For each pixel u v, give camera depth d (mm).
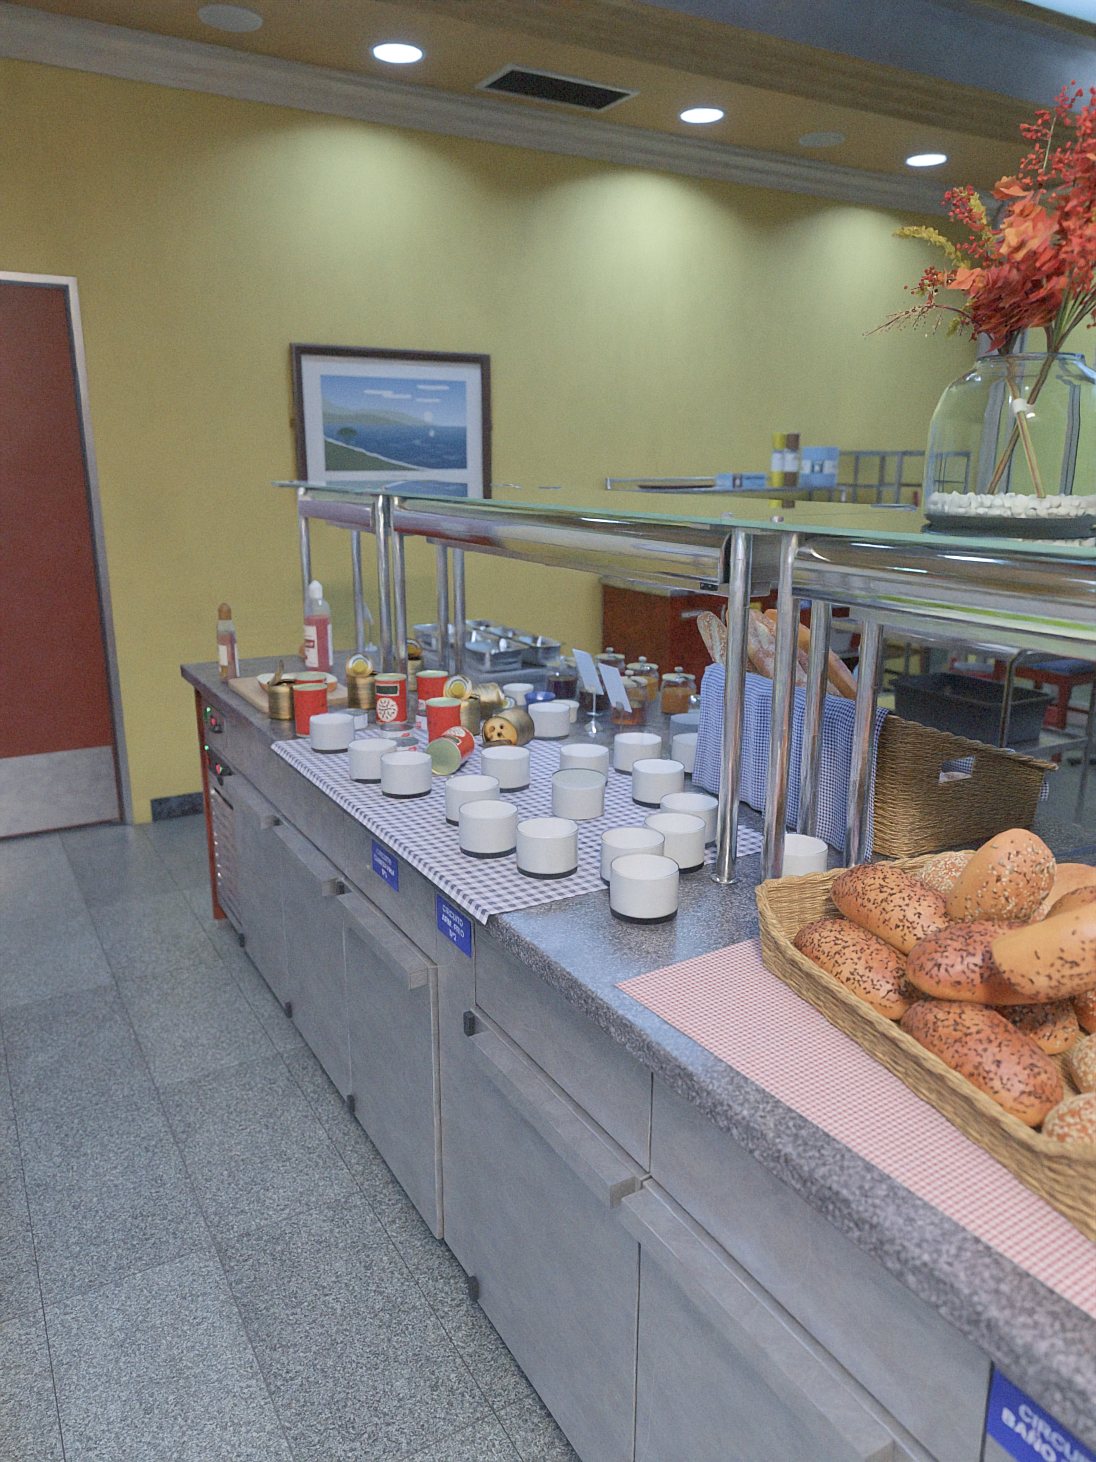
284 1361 1786
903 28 4545
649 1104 1245
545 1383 1577
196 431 4137
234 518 4283
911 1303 914
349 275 4302
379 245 4336
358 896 2066
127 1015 2874
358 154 4217
